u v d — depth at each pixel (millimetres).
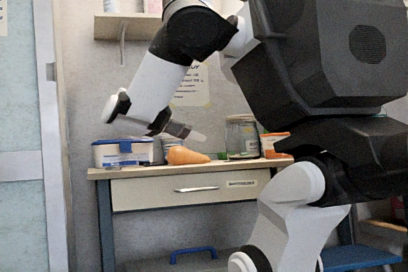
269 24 729
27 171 954
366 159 596
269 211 815
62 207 964
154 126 847
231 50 764
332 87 628
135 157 1294
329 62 629
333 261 1241
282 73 693
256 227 900
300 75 669
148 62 767
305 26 652
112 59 1469
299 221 777
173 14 666
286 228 777
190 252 1177
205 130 1525
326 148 671
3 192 944
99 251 1389
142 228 1432
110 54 1469
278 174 767
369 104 716
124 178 1013
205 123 1528
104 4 1370
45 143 970
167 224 1454
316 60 633
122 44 1376
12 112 967
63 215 963
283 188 740
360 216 1625
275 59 700
